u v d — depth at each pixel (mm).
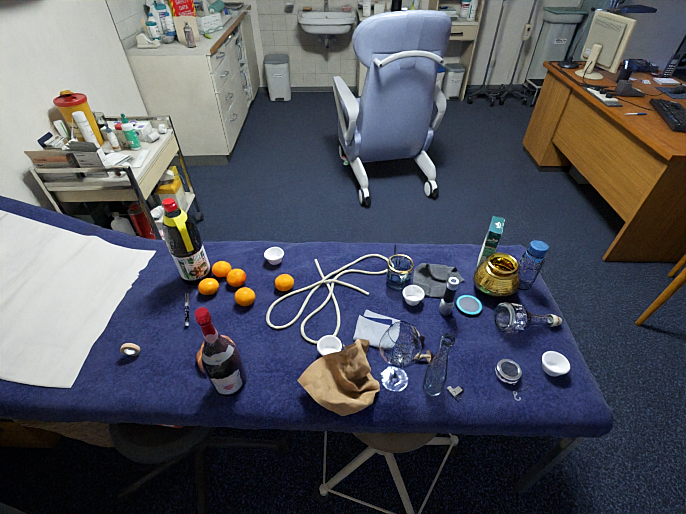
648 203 1973
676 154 1754
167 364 1013
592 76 2584
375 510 1311
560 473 1401
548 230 2505
